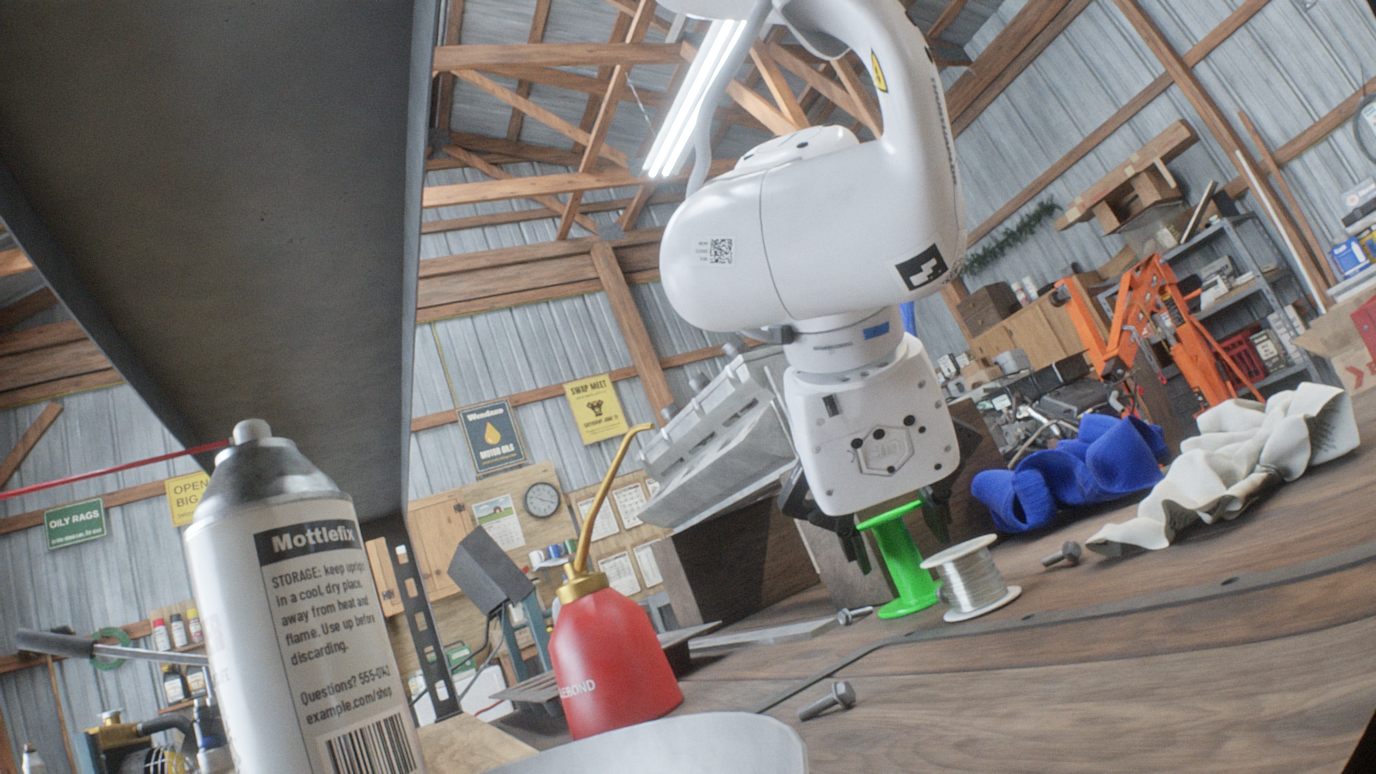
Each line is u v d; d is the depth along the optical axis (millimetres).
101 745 1591
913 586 498
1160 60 3771
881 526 514
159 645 3425
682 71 5240
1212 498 336
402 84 283
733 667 566
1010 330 4989
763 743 113
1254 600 213
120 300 330
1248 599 216
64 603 3440
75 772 3038
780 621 736
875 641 432
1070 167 4624
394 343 499
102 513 3674
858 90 3566
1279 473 338
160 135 252
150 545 3740
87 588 3520
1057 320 4635
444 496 4161
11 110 209
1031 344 4858
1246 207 3693
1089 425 607
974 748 211
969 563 395
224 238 324
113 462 3839
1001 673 272
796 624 621
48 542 3498
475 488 4512
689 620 938
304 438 599
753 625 798
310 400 532
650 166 3888
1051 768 174
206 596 234
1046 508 550
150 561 3708
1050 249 4915
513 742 478
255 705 219
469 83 5231
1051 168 4723
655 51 3857
